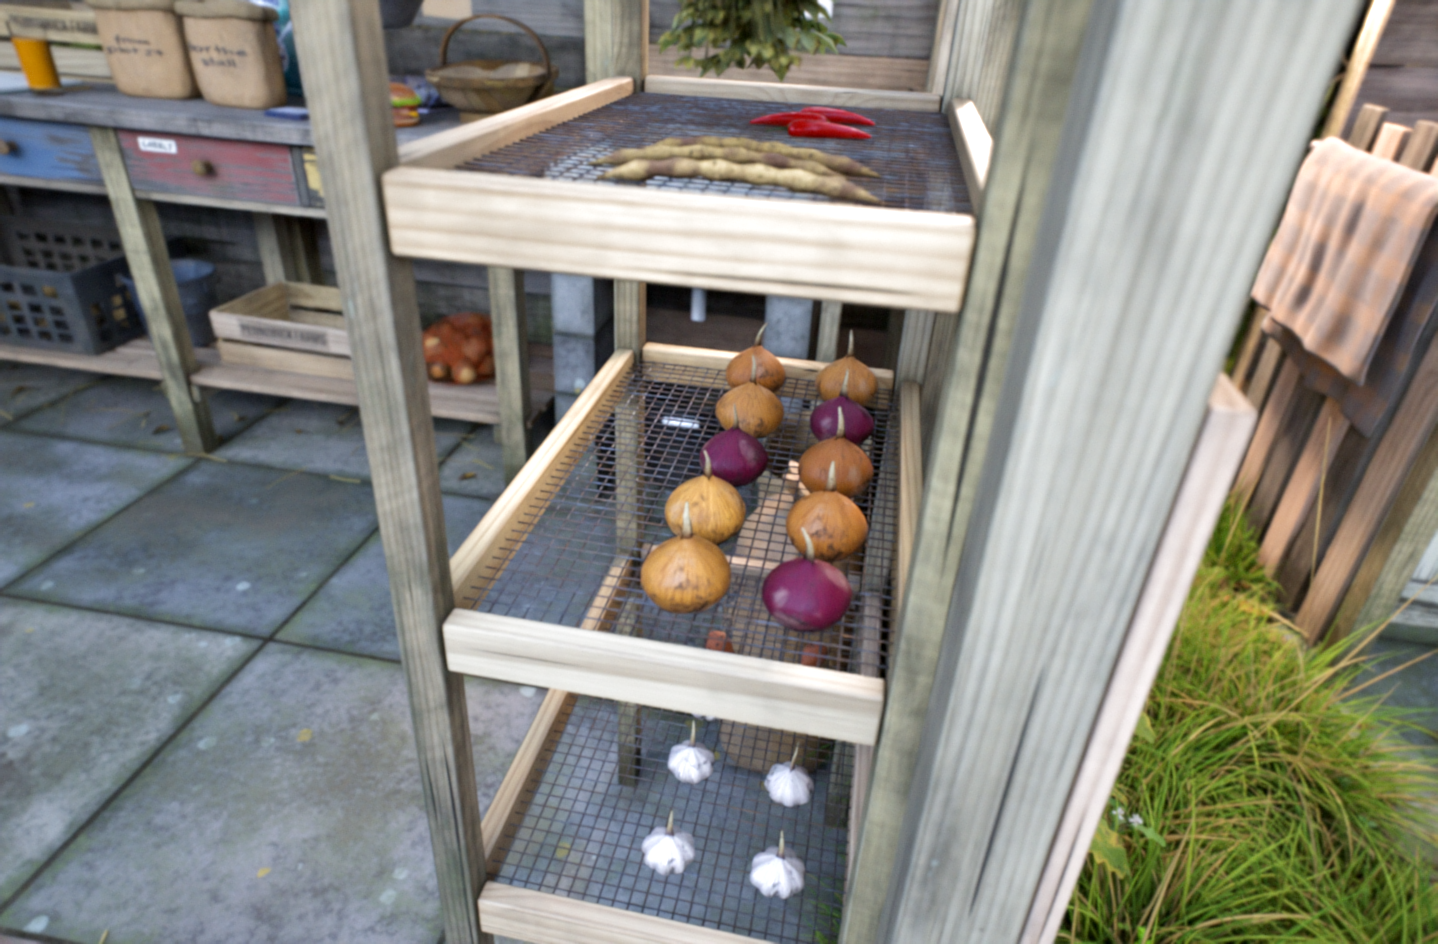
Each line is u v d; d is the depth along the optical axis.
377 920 1.242
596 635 0.607
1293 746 1.488
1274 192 0.331
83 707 1.563
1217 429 0.381
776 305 1.871
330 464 2.332
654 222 0.445
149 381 2.725
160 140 1.928
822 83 2.159
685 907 1.275
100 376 2.740
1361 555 1.675
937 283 0.432
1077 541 0.416
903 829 0.595
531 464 0.810
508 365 2.021
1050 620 0.440
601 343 2.054
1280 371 2.066
